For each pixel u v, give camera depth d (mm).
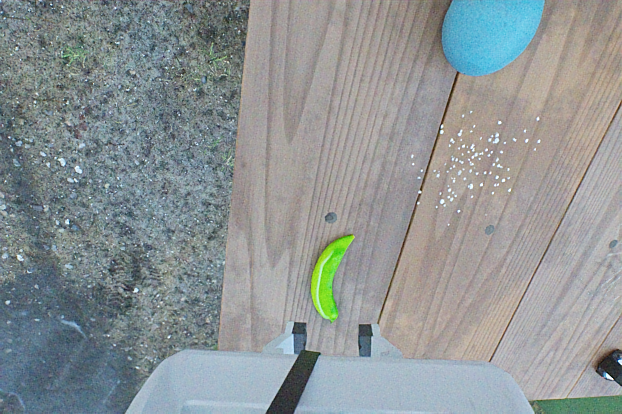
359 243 301
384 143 267
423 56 245
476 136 280
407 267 323
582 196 328
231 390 160
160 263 1096
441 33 241
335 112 250
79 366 1201
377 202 288
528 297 374
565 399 1559
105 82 861
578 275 374
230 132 971
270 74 231
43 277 1041
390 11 229
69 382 1221
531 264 353
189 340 1245
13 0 761
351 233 295
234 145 988
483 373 169
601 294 396
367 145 265
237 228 273
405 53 242
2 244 976
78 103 868
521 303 375
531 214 325
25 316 1083
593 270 376
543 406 1664
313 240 291
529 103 277
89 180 945
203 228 1075
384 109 256
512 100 273
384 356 194
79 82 850
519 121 282
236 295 299
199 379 168
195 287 1158
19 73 818
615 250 369
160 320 1186
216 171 1009
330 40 229
